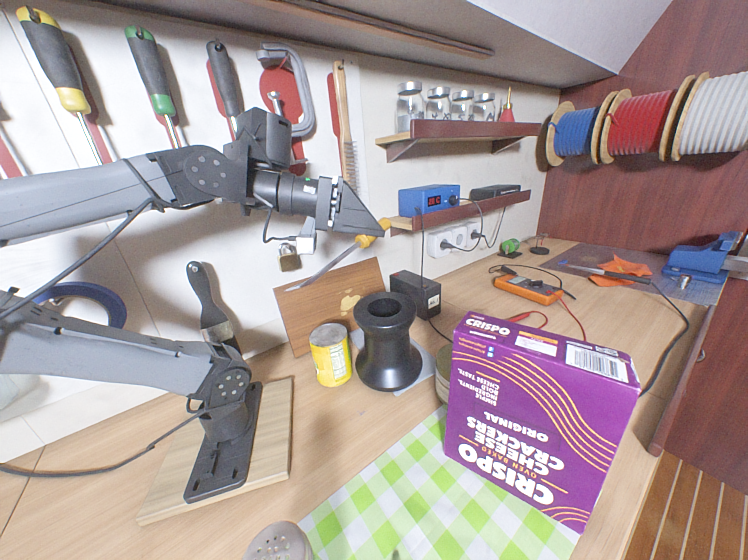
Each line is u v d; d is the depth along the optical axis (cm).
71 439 45.8
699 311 65.8
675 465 111.9
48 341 24.8
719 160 84.5
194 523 33.3
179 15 40.8
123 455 42.3
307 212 38.0
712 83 70.5
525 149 107.6
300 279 63.0
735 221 85.3
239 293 55.6
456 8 45.0
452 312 73.8
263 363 60.1
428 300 68.9
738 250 86.4
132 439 44.8
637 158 98.8
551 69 83.5
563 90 110.5
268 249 56.7
